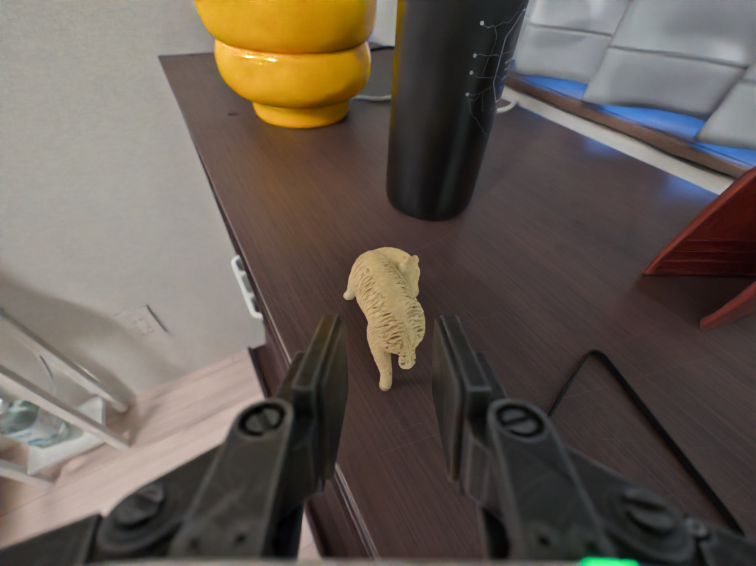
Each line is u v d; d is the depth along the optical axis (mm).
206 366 1103
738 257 214
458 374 76
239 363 1116
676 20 332
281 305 191
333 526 802
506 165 331
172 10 515
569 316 197
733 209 181
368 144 347
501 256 232
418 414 151
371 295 142
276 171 298
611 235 257
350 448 140
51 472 869
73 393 893
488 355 175
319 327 96
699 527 51
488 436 64
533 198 289
